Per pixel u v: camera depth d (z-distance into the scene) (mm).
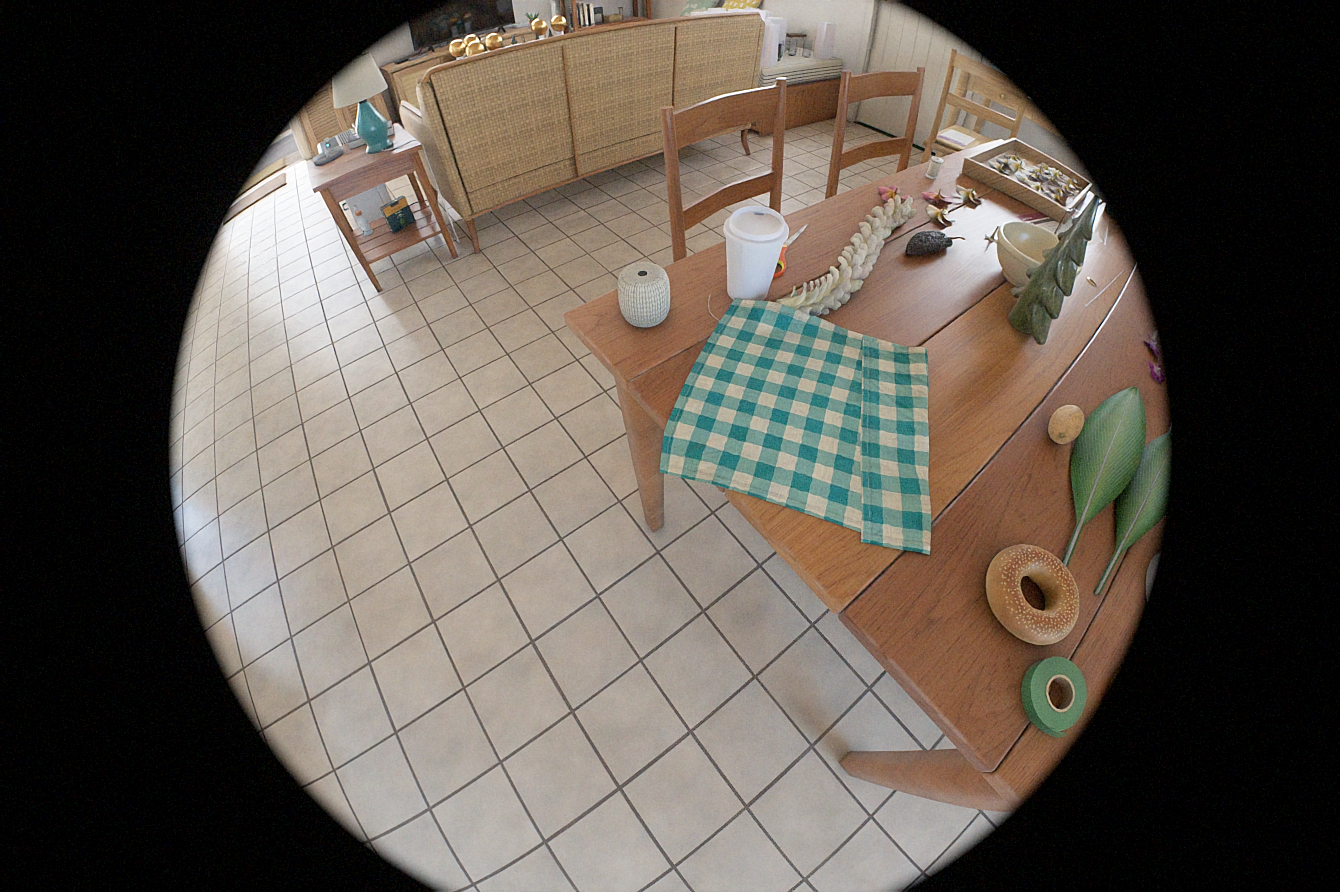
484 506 1315
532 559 1219
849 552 443
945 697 361
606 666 1060
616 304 673
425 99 1487
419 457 1420
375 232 1989
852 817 858
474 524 1283
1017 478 486
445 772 918
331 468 1401
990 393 561
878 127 3033
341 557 1221
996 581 391
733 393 565
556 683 1039
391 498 1334
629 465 1389
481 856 818
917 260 738
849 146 2831
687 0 3565
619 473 1372
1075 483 473
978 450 510
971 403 552
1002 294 687
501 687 1031
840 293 630
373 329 1805
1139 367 595
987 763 326
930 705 360
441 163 1739
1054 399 555
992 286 699
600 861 823
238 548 1229
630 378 586
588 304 675
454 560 1218
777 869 806
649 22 1754
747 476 495
